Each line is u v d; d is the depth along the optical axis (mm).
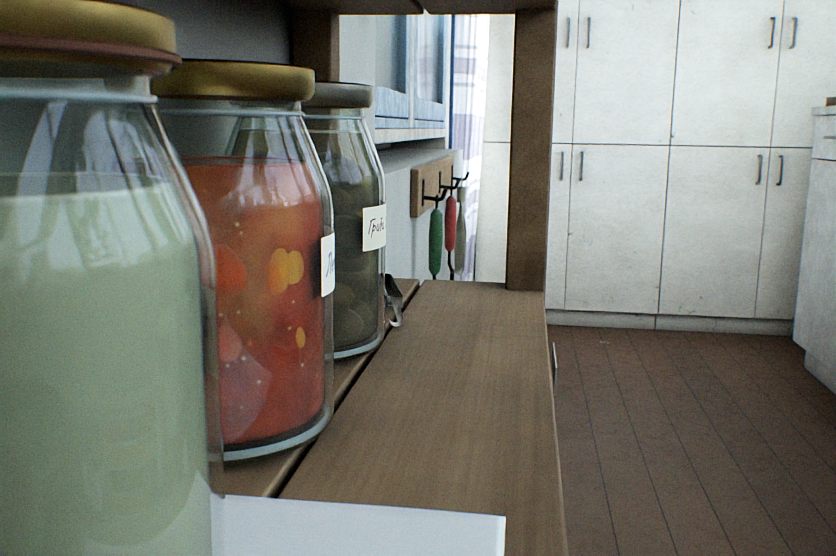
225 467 333
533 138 682
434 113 2234
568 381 2755
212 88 307
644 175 3334
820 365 2803
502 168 3409
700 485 1963
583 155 3318
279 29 670
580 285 3452
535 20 665
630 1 3222
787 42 3170
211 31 527
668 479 1994
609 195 3368
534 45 669
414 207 1471
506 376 461
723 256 3349
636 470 2043
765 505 1863
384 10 686
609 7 3237
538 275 702
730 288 3368
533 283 704
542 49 668
